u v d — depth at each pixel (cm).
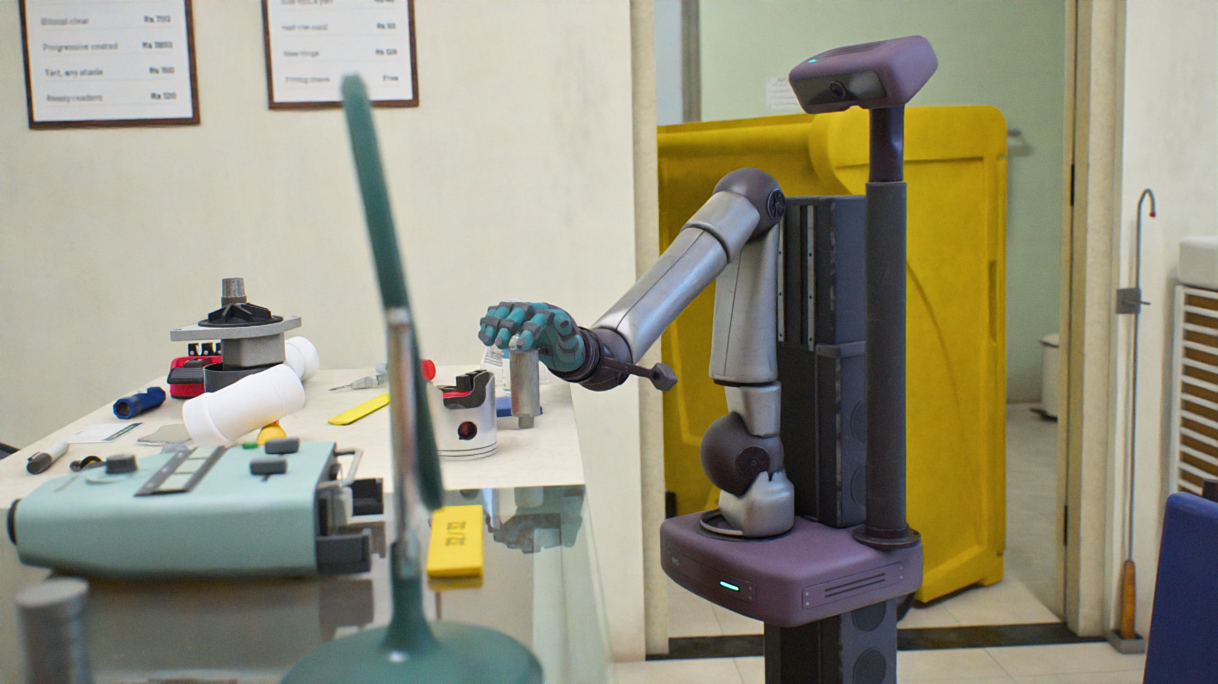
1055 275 561.8
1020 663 272.3
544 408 129.2
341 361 266.7
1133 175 269.7
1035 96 551.4
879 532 154.9
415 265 264.8
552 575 83.2
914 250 292.4
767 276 156.7
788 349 168.0
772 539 157.9
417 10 258.3
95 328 263.4
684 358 340.3
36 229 260.3
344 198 262.4
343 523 96.7
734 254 151.0
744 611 150.9
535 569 84.7
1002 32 547.2
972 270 307.7
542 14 259.6
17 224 260.0
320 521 76.9
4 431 265.2
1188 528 112.1
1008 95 550.7
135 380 265.1
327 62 257.6
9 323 262.4
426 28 258.9
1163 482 278.6
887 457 153.7
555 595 79.3
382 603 97.7
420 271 265.1
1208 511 110.0
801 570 147.1
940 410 307.0
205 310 264.0
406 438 46.9
